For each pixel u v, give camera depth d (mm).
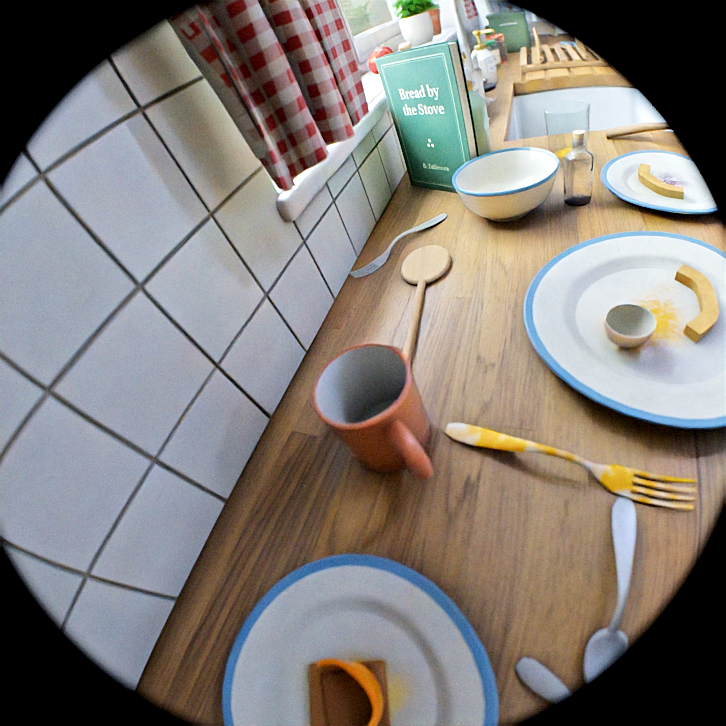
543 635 198
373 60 761
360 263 558
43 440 205
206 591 299
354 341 443
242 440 367
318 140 319
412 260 494
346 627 240
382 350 295
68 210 211
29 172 179
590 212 439
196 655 262
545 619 203
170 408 291
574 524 233
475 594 229
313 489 330
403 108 548
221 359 340
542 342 317
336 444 353
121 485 254
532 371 325
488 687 178
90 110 206
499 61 1083
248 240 357
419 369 376
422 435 296
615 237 366
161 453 285
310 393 413
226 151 321
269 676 229
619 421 265
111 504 247
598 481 244
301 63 296
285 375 422
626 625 180
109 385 244
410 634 221
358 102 384
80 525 225
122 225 243
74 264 216
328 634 240
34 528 196
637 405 249
